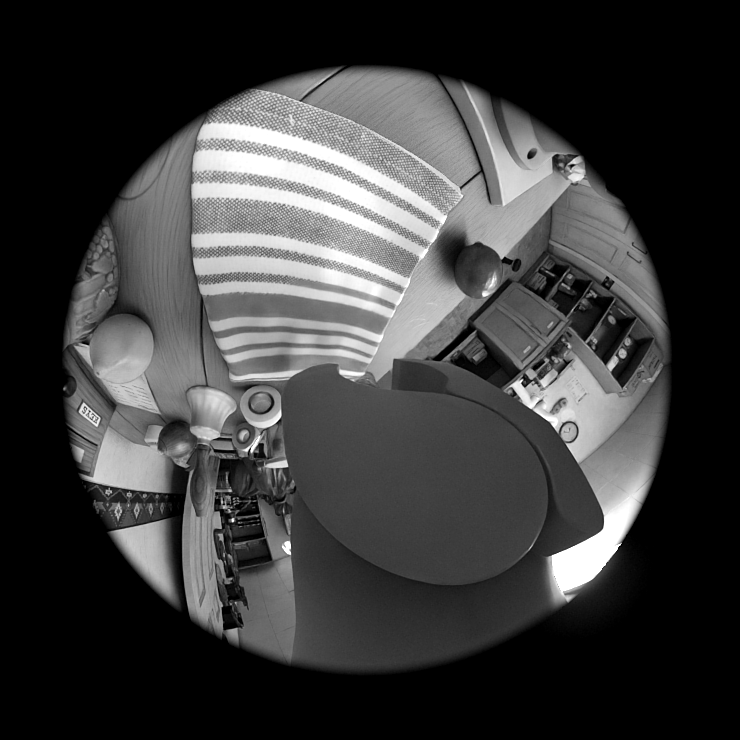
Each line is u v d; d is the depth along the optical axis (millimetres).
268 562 804
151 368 64
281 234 59
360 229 73
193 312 68
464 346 1594
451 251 109
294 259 75
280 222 53
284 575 664
